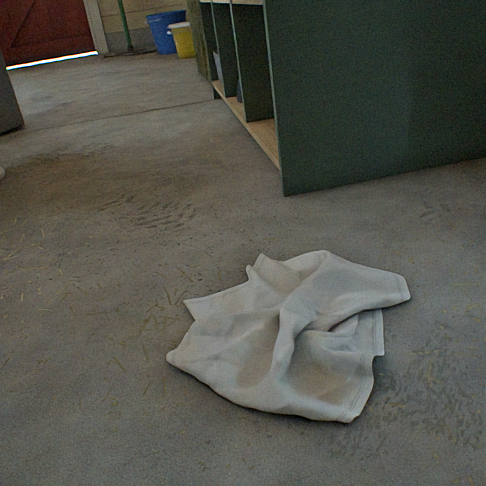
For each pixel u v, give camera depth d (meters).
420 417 0.458
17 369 0.597
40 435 0.498
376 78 0.888
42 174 1.305
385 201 0.883
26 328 0.673
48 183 1.230
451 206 0.833
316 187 0.964
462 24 0.874
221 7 1.429
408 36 0.865
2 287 0.785
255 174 1.097
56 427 0.505
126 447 0.472
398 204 0.866
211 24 1.770
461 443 0.427
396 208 0.853
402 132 0.947
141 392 0.535
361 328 0.579
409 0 0.837
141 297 0.705
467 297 0.608
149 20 3.454
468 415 0.452
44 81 3.105
